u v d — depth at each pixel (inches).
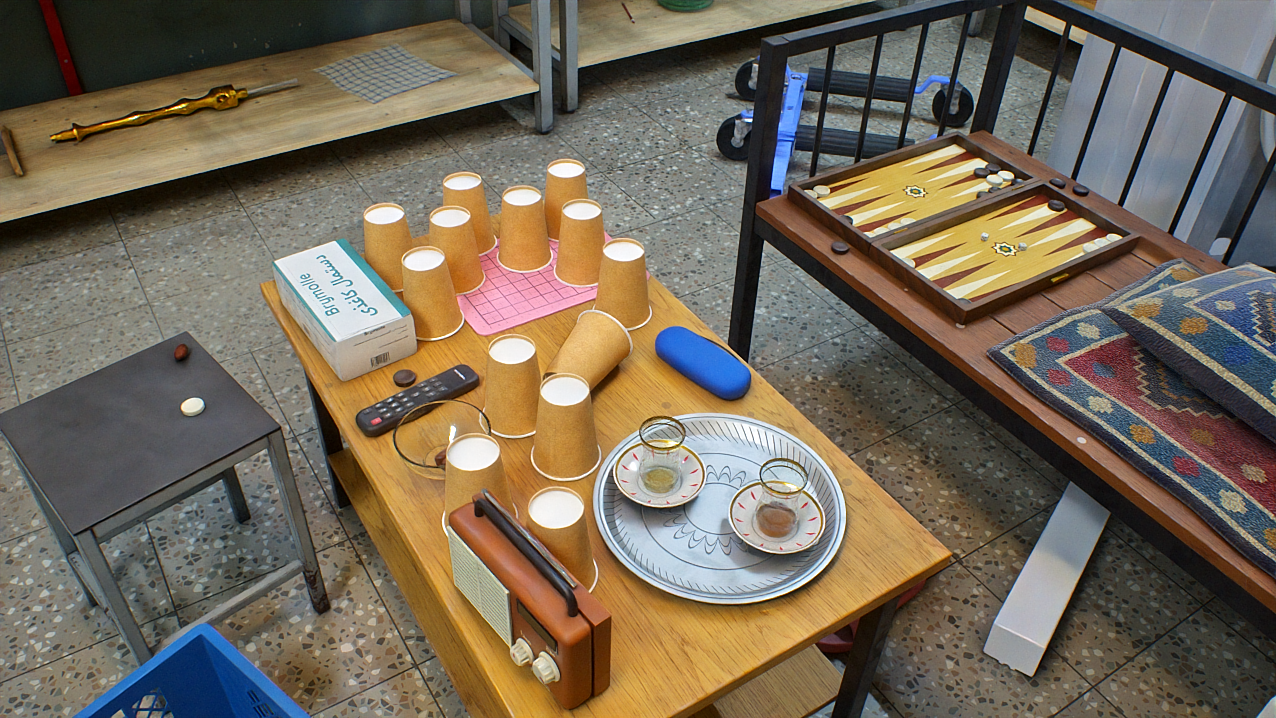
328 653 63.30
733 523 46.78
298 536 60.44
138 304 89.87
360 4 120.58
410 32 122.54
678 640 42.90
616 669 41.71
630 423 53.01
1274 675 64.22
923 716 61.35
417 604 59.82
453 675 56.26
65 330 86.73
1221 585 49.50
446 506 46.11
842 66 134.36
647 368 56.45
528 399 50.90
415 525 47.22
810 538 46.47
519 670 41.51
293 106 106.60
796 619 43.92
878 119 122.74
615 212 104.31
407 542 46.87
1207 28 80.88
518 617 39.67
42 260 94.55
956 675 63.63
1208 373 54.56
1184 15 83.66
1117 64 94.40
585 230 59.82
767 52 65.91
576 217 60.20
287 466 57.06
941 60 137.17
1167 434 54.97
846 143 108.83
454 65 115.65
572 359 52.81
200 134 101.31
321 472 75.11
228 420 55.48
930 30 145.27
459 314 58.45
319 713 60.11
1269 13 74.00
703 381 54.50
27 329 86.66
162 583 66.87
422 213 102.94
